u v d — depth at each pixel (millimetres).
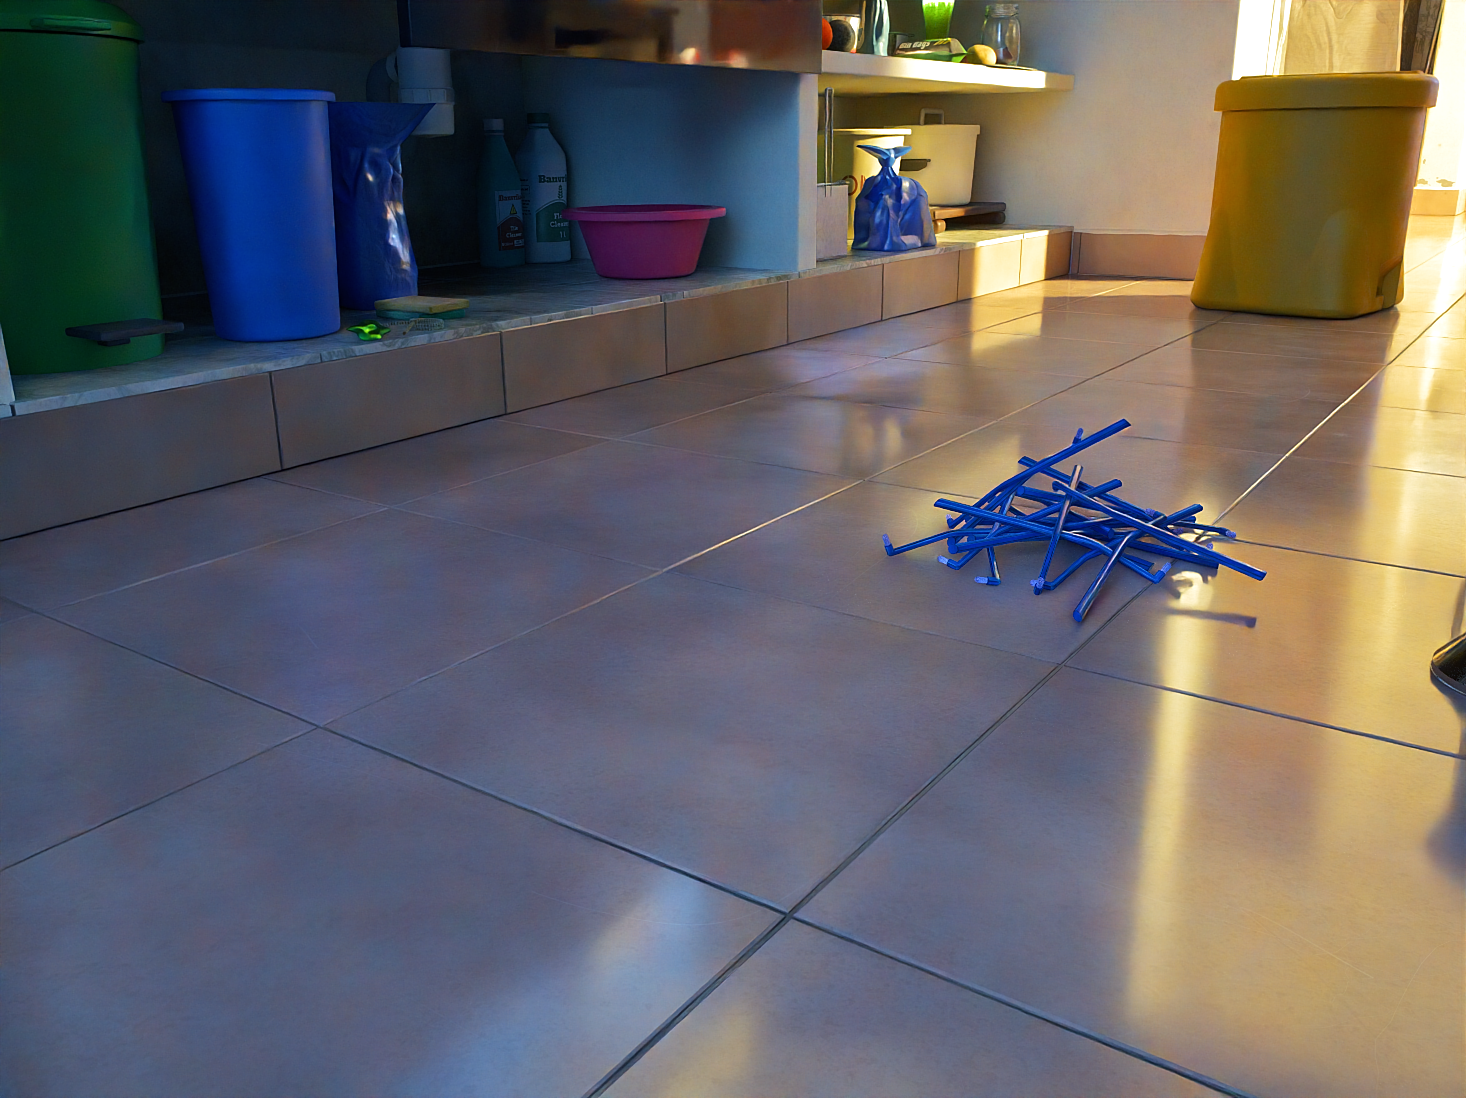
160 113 1642
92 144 1098
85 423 1044
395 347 1301
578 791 607
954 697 703
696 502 1091
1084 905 512
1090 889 522
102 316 1139
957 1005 454
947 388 1575
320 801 600
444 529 1023
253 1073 424
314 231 1281
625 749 648
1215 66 2586
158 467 1105
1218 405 1455
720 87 1927
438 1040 439
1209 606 834
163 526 1041
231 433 1159
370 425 1290
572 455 1261
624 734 665
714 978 470
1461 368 1665
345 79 1865
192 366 1154
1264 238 2141
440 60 1670
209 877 539
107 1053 435
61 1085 420
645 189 2063
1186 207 2693
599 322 1557
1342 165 2054
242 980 472
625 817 583
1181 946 485
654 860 551
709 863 545
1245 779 610
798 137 1872
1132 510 950
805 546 969
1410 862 539
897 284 2189
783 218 1923
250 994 464
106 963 483
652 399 1530
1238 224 2177
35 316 1106
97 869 546
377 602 861
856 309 2085
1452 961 474
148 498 1102
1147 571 879
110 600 872
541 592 877
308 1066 427
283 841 566
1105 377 1634
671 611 838
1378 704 688
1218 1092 411
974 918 504
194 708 702
